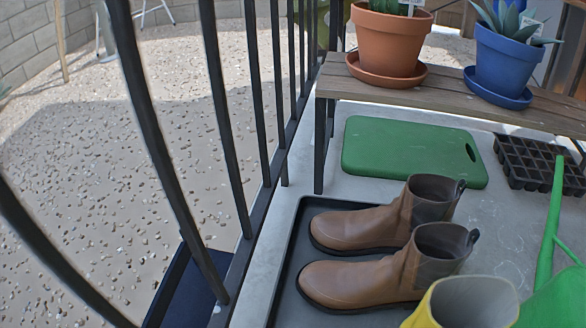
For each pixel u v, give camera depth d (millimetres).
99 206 658
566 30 852
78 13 1998
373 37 478
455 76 582
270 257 564
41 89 1409
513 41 399
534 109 490
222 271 527
